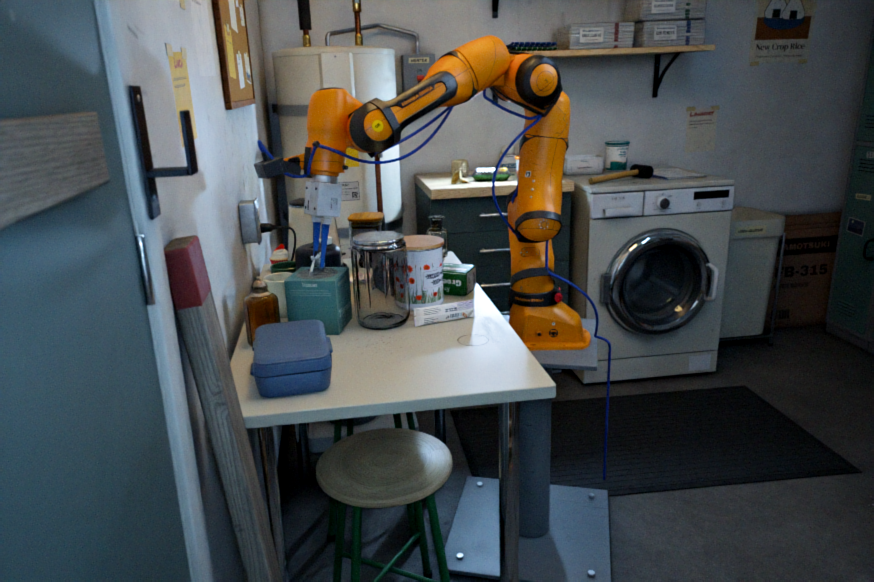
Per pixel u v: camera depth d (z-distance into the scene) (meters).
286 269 1.676
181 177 1.104
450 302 1.677
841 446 2.376
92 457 0.644
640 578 1.782
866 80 3.043
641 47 2.808
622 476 2.224
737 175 3.330
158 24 1.036
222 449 1.023
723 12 3.090
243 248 1.769
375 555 1.899
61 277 0.604
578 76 3.073
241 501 1.053
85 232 0.669
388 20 2.883
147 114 0.928
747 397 2.735
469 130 3.068
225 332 1.401
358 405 1.157
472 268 1.743
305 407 1.154
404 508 2.102
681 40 2.860
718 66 3.158
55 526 0.557
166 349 0.891
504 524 1.339
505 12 2.946
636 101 3.147
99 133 0.679
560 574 1.781
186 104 1.188
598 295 2.765
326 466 1.517
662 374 2.921
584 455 2.353
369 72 2.487
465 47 1.492
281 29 2.830
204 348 0.973
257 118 2.396
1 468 0.479
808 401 2.700
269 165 1.389
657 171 2.955
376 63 2.501
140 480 0.782
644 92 3.140
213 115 1.467
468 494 2.133
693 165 3.280
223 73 1.624
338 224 2.600
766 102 3.244
